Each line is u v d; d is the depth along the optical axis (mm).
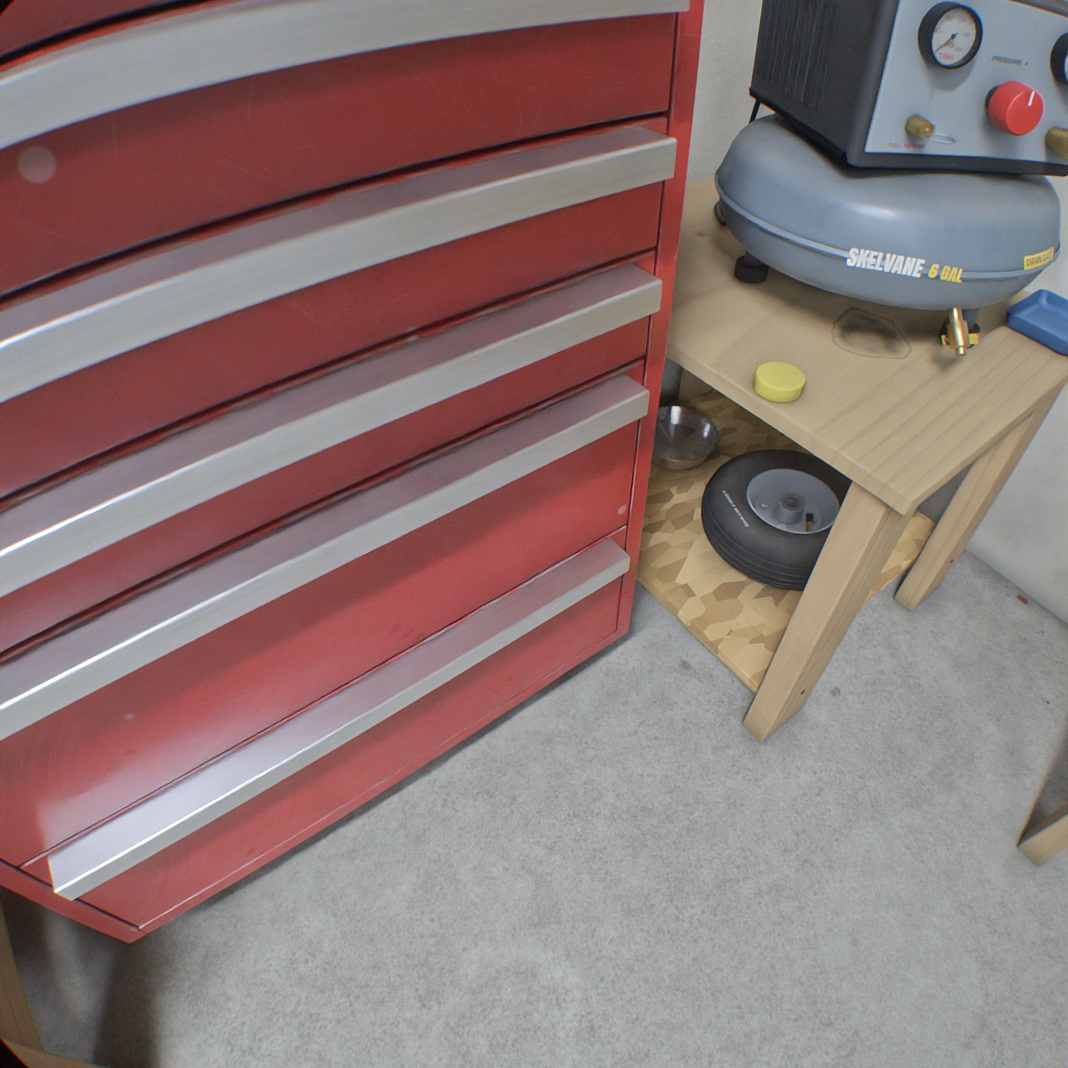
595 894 757
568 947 717
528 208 347
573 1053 643
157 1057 622
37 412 286
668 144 376
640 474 645
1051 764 841
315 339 356
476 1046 648
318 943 718
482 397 457
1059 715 891
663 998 678
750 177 591
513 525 569
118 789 467
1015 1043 610
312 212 305
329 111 288
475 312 413
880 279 544
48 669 344
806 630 698
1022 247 517
